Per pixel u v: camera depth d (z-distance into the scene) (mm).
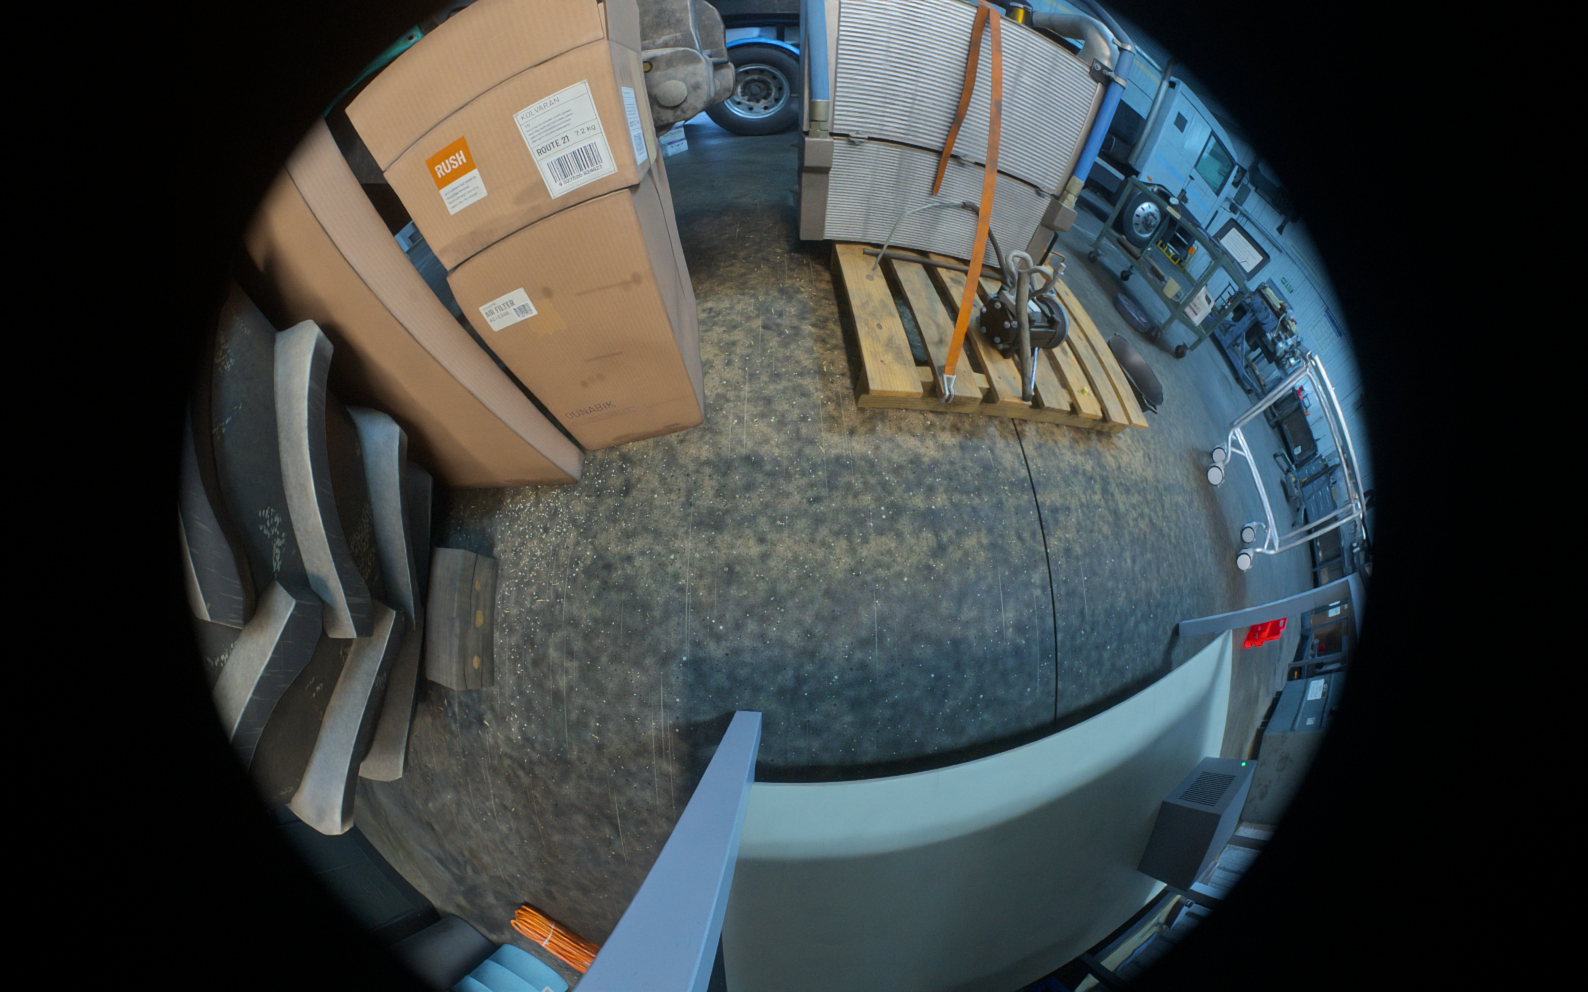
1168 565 611
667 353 536
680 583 655
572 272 335
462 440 491
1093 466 736
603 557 674
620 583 654
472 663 506
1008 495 709
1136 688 497
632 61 132
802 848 292
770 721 560
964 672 577
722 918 101
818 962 181
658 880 108
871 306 736
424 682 532
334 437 186
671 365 567
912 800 313
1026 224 628
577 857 405
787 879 270
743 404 798
